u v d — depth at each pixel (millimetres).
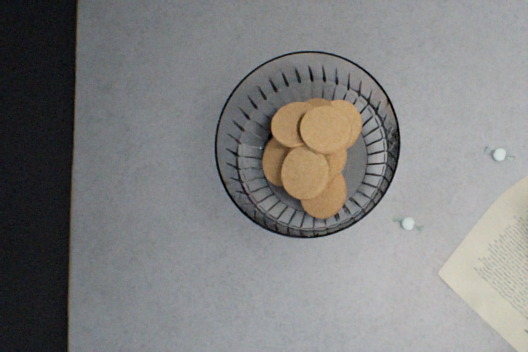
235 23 704
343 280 632
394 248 641
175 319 621
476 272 635
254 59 693
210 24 704
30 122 582
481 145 671
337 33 703
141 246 639
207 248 639
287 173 615
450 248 642
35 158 585
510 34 705
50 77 629
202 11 708
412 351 616
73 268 632
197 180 657
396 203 653
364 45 699
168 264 635
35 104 594
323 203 623
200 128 672
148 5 709
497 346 618
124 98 680
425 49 699
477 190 658
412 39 702
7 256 525
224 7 709
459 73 692
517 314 625
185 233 643
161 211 648
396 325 622
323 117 618
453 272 632
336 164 616
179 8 708
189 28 702
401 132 673
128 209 649
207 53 695
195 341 616
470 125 676
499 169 664
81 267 633
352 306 626
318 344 616
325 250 640
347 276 633
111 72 687
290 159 614
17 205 547
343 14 709
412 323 622
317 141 601
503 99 685
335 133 609
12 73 559
